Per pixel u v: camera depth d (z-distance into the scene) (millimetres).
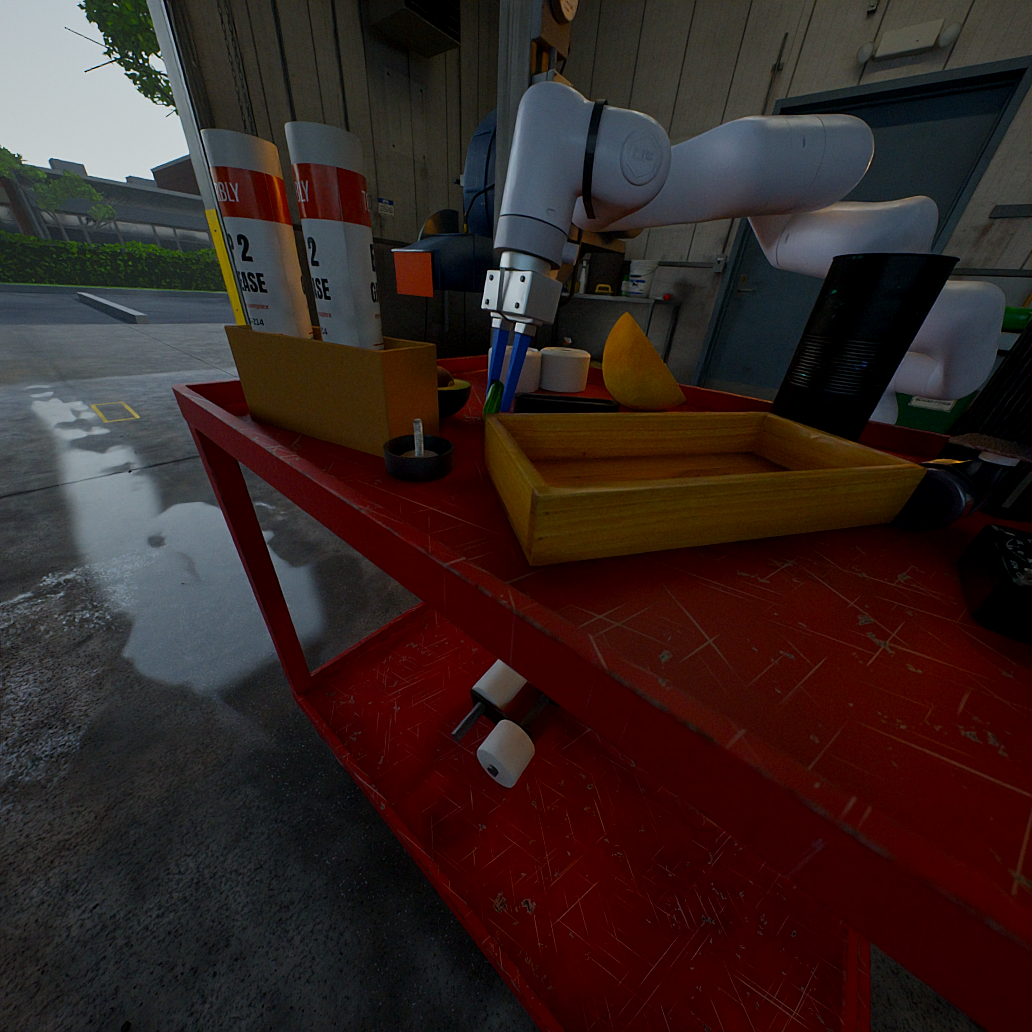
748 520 255
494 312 457
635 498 217
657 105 3113
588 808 586
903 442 486
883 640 198
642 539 237
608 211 394
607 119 342
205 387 433
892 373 407
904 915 99
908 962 103
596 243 1386
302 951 572
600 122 342
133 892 613
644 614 202
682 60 2924
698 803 132
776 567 248
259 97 2550
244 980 545
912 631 206
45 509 1508
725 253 3182
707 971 451
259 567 539
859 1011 415
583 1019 415
